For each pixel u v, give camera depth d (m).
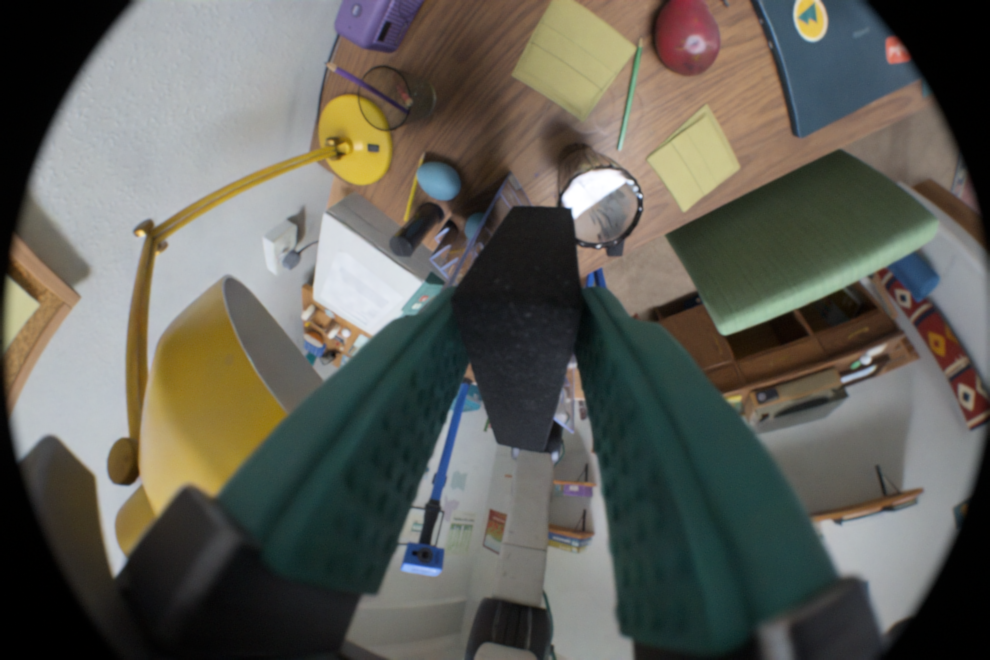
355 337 0.944
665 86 0.168
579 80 0.189
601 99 0.206
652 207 0.307
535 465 0.447
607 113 0.218
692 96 0.165
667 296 1.252
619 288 1.299
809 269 0.167
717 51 0.093
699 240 0.331
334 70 0.127
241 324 0.088
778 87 0.102
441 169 0.289
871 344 0.316
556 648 0.807
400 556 1.275
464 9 0.137
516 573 0.247
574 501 1.413
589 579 1.009
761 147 0.171
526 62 0.183
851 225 0.114
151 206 0.096
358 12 0.101
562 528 1.280
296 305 0.812
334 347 1.105
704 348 0.953
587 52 0.159
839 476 0.393
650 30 0.122
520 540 0.294
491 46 0.174
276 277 0.526
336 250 0.459
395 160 0.316
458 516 1.724
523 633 0.164
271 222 0.364
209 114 0.102
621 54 0.152
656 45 0.124
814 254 0.162
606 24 0.128
